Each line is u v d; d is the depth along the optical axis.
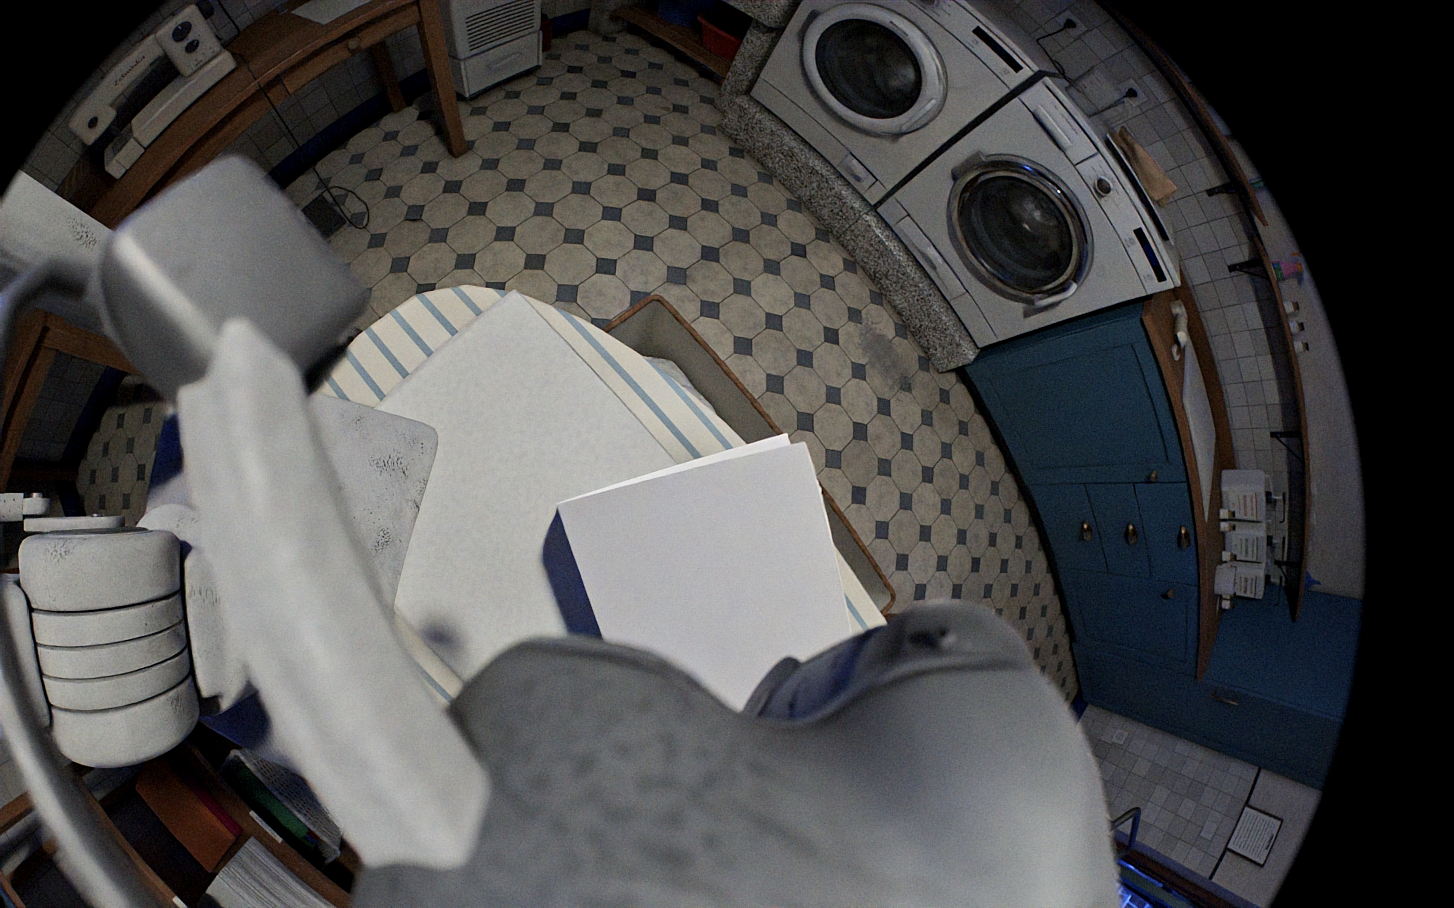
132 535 0.127
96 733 0.091
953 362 1.281
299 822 0.925
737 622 0.166
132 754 0.108
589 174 1.138
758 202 1.232
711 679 0.185
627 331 0.967
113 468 0.905
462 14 0.591
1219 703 0.668
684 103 1.155
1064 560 1.384
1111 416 0.839
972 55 0.383
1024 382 1.097
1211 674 0.729
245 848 0.672
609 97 1.112
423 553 0.333
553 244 1.146
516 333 0.331
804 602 0.144
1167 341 0.530
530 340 0.333
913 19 0.391
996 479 1.468
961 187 0.755
